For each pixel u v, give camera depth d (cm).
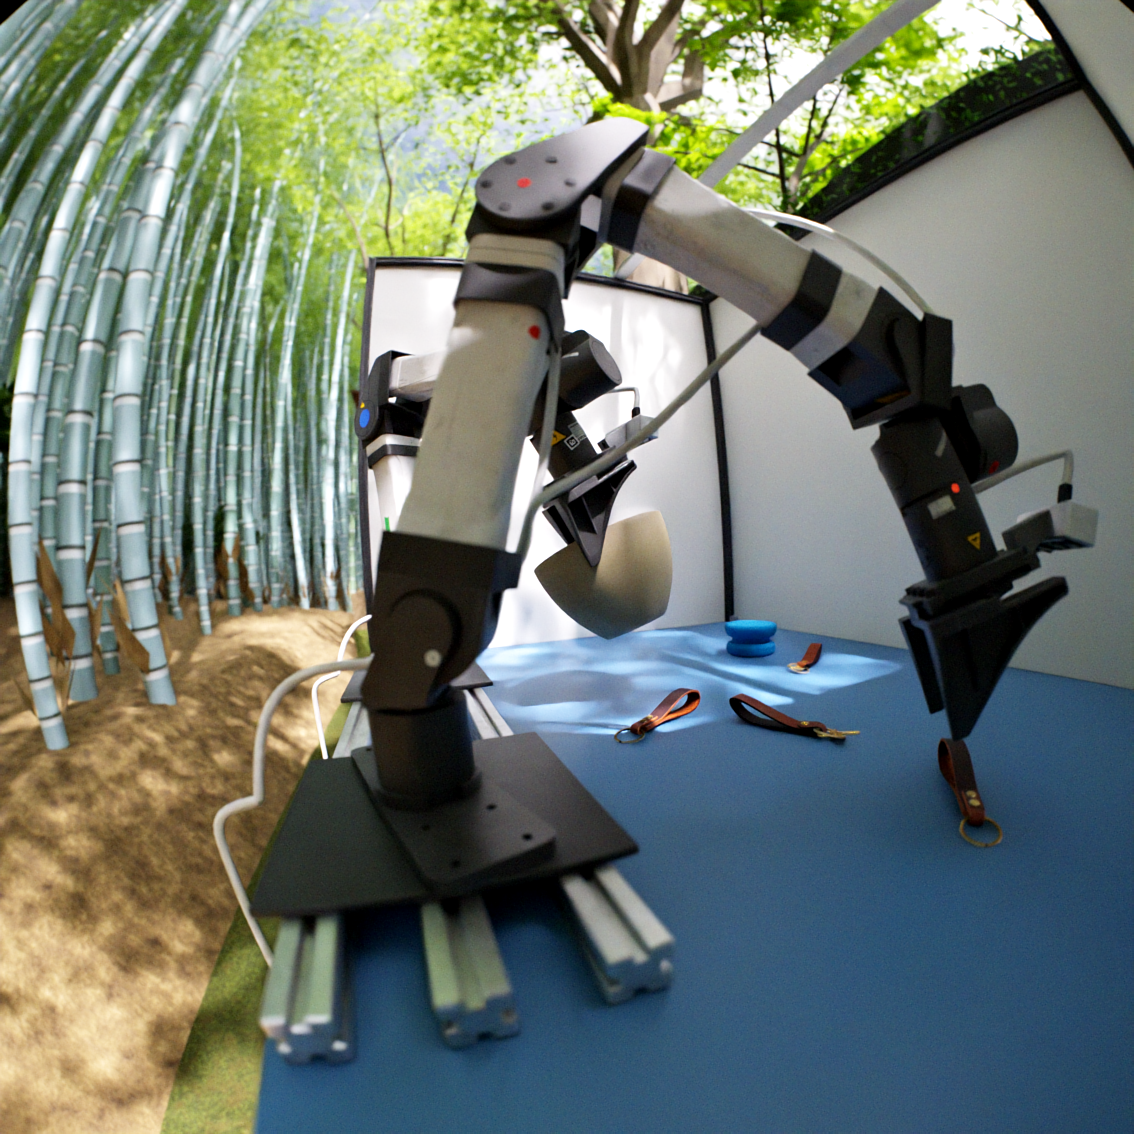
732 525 124.6
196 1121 35.8
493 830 22.7
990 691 22.0
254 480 778.3
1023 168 28.6
